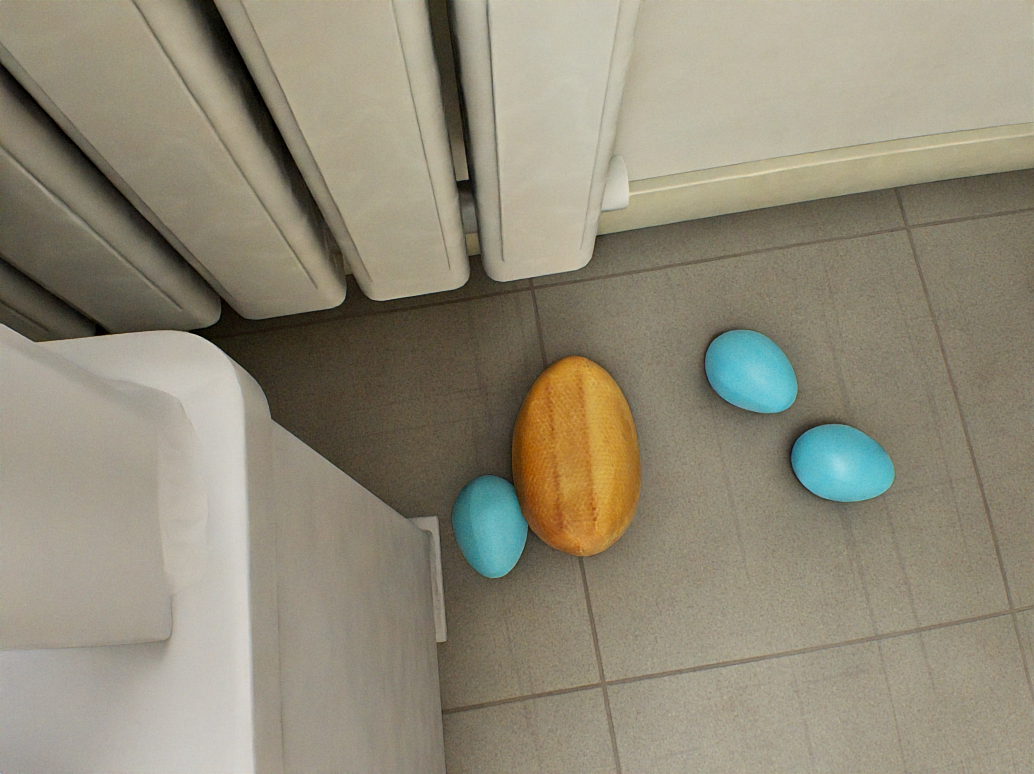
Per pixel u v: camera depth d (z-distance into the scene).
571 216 0.475
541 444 0.644
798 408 0.721
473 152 0.410
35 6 0.263
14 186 0.358
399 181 0.408
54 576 0.156
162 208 0.397
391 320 0.743
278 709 0.225
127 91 0.313
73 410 0.169
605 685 0.673
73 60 0.291
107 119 0.327
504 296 0.746
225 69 0.332
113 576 0.179
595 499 0.624
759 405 0.678
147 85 0.312
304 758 0.264
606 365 0.731
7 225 0.387
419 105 0.357
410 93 0.344
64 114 0.319
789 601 0.686
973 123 0.692
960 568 0.690
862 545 0.695
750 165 0.695
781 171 0.696
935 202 0.761
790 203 0.761
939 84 0.624
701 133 0.640
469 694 0.673
